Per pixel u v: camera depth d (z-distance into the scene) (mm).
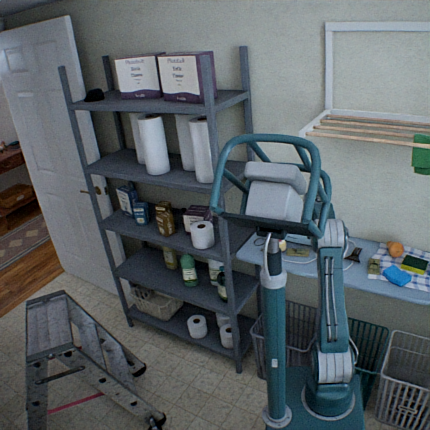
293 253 1711
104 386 1655
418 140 1209
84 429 1935
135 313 2560
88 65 2175
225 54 1707
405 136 1231
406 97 1399
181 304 2573
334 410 1047
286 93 1649
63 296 1820
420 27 1245
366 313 1970
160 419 1911
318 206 1166
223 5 1598
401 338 1924
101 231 2254
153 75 1708
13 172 4507
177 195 2287
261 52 1617
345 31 1401
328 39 1433
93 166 2067
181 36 1776
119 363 1993
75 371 1548
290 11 1470
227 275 1856
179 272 2339
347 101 1528
